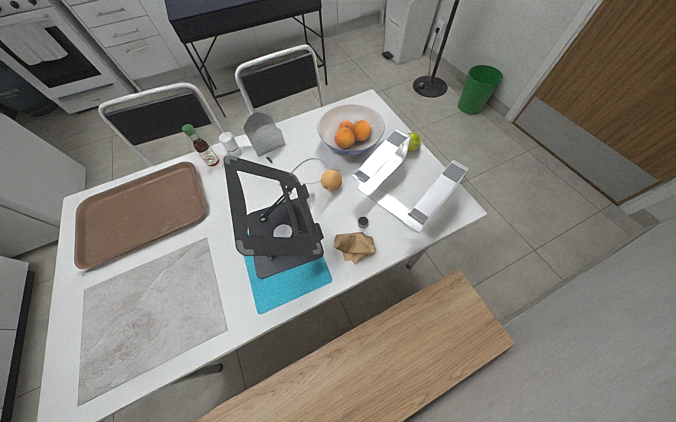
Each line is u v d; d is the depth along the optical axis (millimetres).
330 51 2645
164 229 777
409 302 914
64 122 2191
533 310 1164
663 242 1065
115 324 640
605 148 1517
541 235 1500
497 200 1635
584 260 1414
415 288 1366
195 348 608
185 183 868
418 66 2449
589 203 1601
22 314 1337
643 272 875
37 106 2167
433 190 674
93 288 690
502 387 662
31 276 1458
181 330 628
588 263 1404
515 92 1876
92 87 2092
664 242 1058
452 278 953
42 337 1301
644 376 435
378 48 2644
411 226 750
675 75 1167
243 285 683
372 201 808
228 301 662
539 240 1484
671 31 1127
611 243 1459
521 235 1504
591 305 851
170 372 584
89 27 1852
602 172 1581
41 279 1463
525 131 1926
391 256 711
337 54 2610
